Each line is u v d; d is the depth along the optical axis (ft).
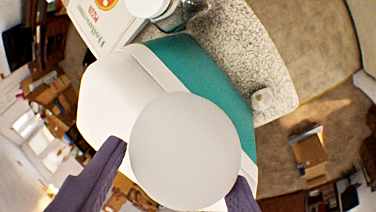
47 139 11.480
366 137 2.677
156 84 0.500
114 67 0.405
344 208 2.538
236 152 0.181
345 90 2.673
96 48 1.328
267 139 5.056
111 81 0.384
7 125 4.651
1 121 3.726
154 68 0.530
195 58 0.886
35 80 5.726
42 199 4.369
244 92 1.233
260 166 6.143
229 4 0.855
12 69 3.123
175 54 0.718
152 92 0.471
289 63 3.266
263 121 1.329
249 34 0.938
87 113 0.530
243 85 1.199
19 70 4.147
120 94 0.392
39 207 3.160
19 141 7.381
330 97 3.122
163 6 0.381
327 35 2.250
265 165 5.981
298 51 2.960
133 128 0.191
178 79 0.618
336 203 3.757
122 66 0.427
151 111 0.171
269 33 3.060
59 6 3.598
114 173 0.171
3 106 3.675
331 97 3.089
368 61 1.378
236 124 0.840
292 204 6.011
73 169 12.740
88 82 0.398
